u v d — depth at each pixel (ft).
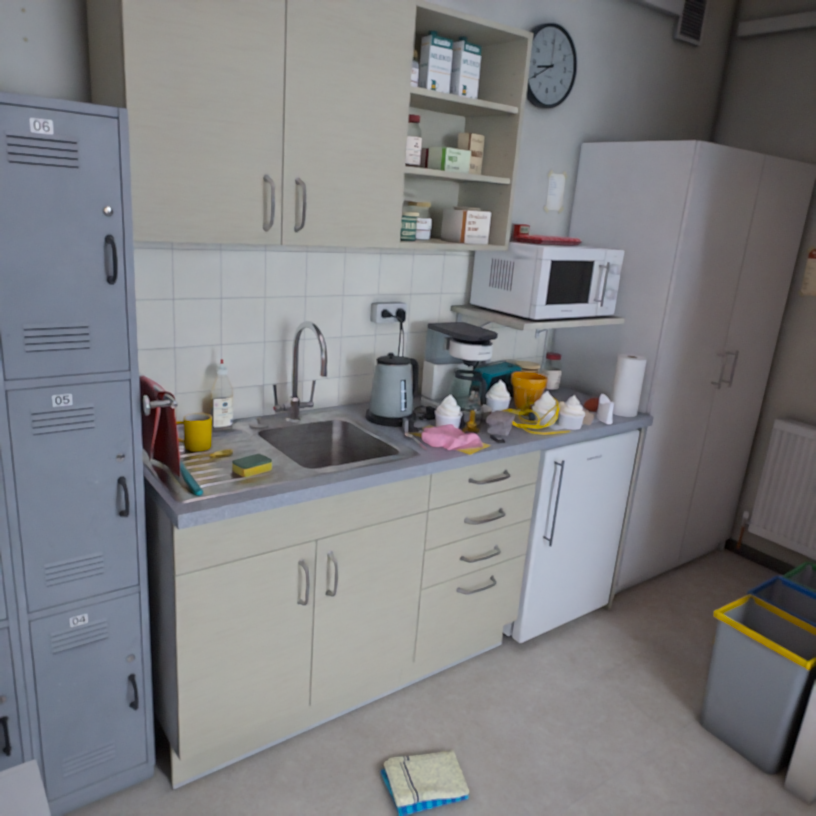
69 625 5.554
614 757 7.166
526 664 8.521
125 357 5.225
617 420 8.615
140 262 6.486
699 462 10.393
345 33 5.993
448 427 7.655
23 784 4.556
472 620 8.030
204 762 6.514
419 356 8.864
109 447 5.344
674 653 8.970
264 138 5.826
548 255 7.881
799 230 10.222
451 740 7.220
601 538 9.136
